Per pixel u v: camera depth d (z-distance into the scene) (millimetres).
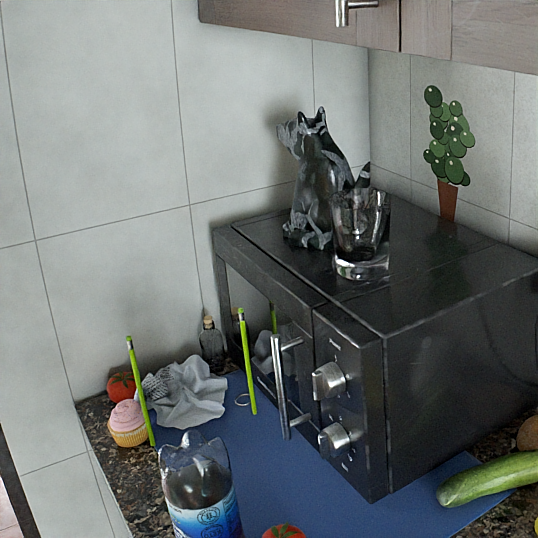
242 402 977
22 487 982
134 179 960
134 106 938
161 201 997
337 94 1186
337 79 1179
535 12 459
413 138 1149
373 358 712
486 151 1011
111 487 777
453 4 523
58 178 879
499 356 870
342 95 1194
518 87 936
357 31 634
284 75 1104
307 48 1123
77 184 900
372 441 739
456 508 780
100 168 920
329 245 933
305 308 786
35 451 914
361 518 760
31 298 879
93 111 897
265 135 1103
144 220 984
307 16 705
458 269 883
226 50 1022
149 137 964
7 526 1627
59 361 923
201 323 1087
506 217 1003
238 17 848
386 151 1221
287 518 753
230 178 1074
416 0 557
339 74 1180
